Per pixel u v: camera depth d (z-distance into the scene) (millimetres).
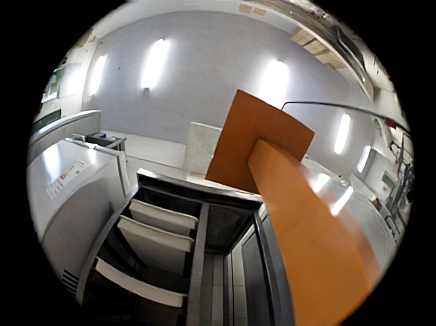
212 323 308
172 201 580
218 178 461
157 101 2143
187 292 457
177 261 364
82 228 183
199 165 1721
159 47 1422
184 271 431
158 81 1915
